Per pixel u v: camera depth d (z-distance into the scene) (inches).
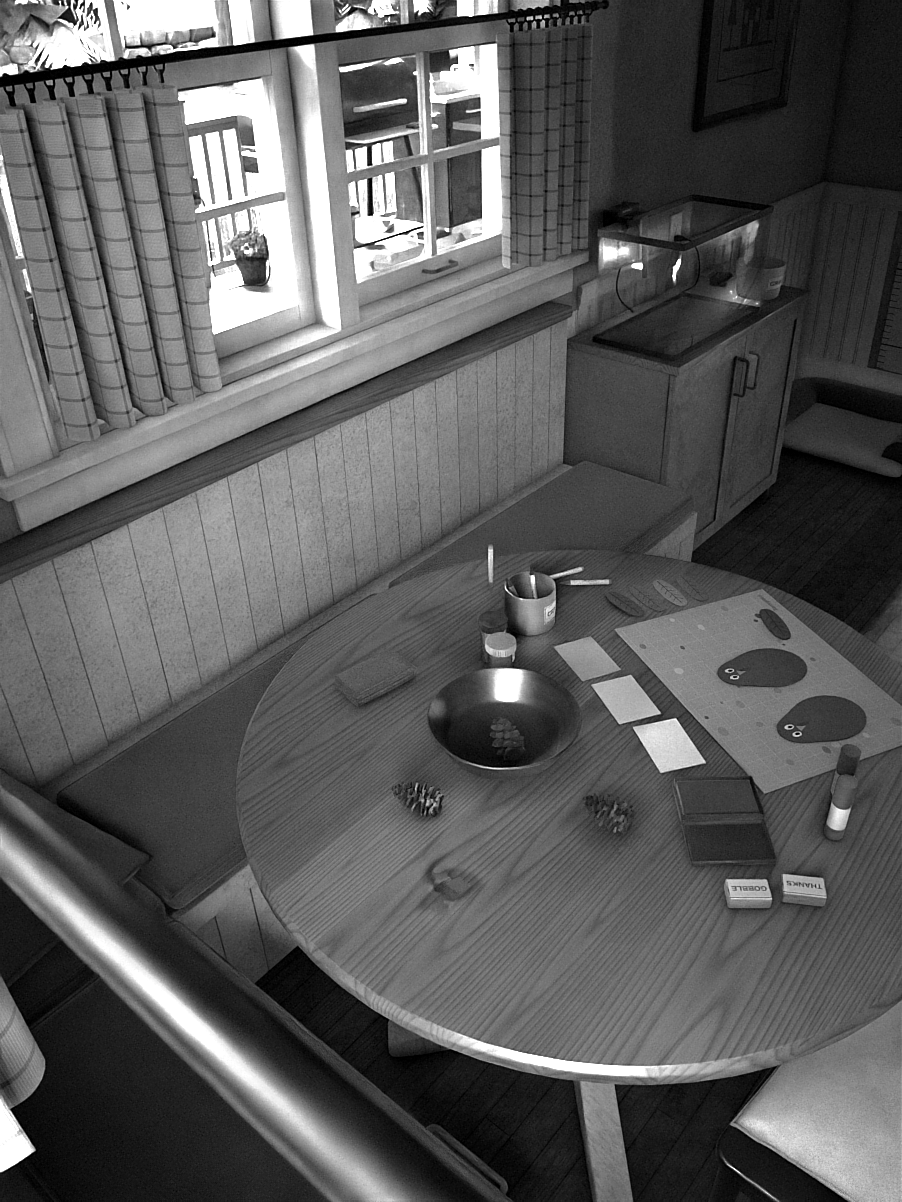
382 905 47.97
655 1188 64.57
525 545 97.60
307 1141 5.52
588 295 112.43
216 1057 5.96
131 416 65.65
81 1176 48.76
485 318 99.43
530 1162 66.28
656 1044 41.51
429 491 99.03
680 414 108.46
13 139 53.71
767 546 130.46
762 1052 41.06
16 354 63.55
